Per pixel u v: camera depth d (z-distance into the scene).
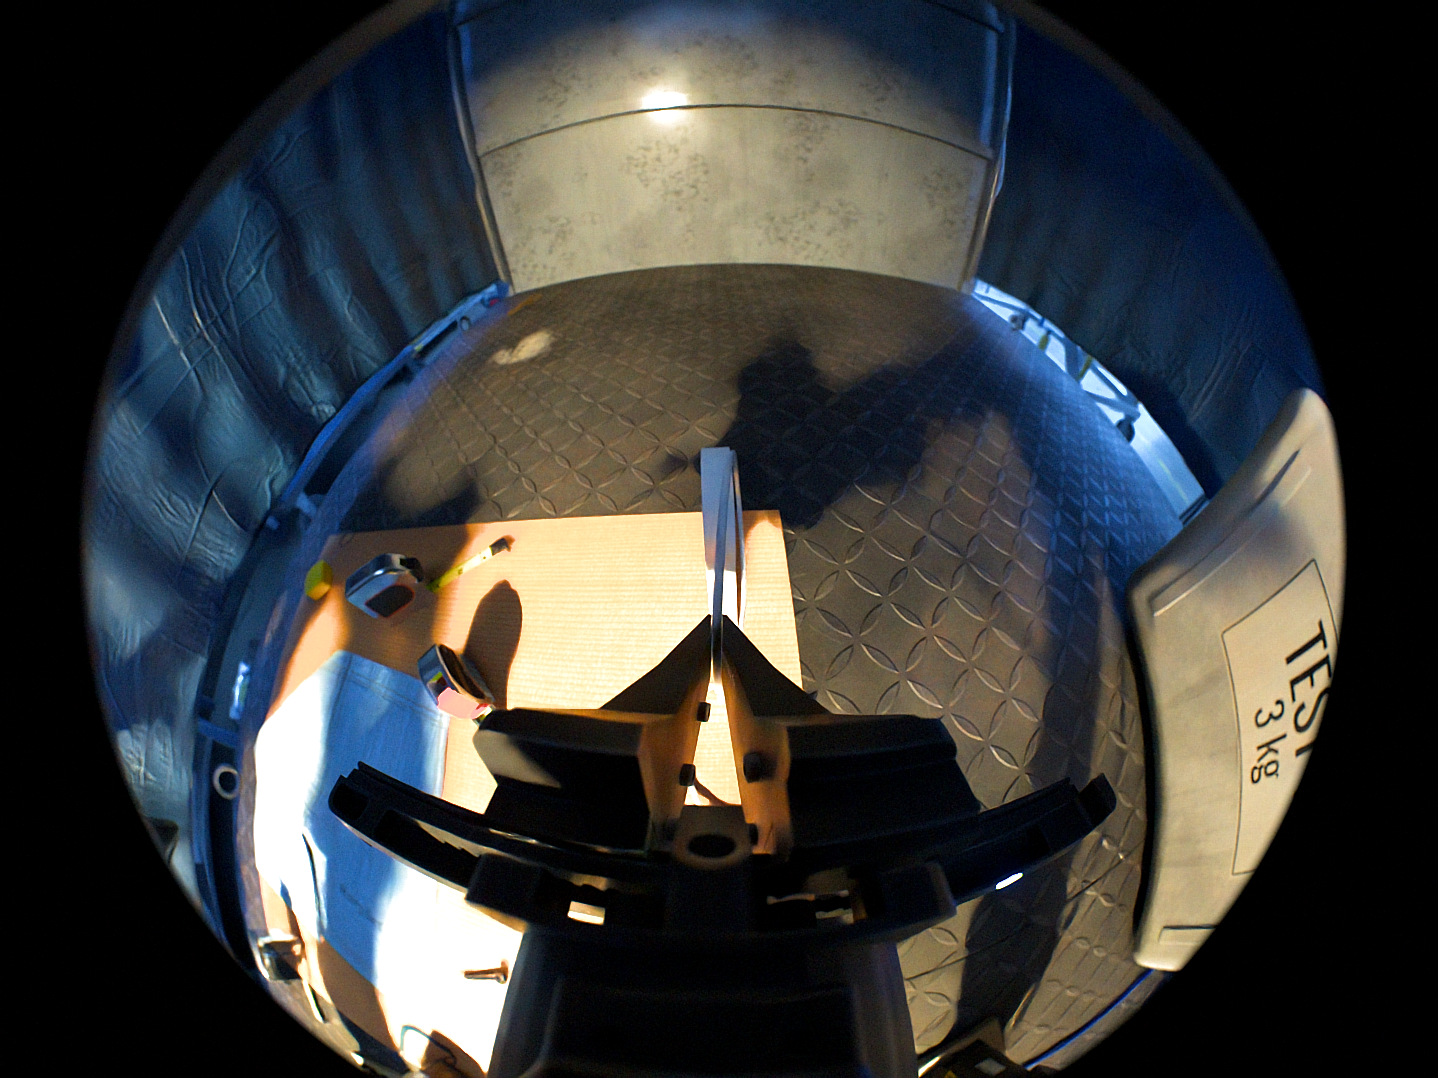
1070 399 0.425
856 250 0.711
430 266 0.445
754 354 0.444
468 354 0.546
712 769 0.185
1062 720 0.171
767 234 0.698
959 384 0.413
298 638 0.223
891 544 0.268
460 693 0.167
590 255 0.726
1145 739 0.137
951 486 0.302
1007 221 0.459
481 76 0.227
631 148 0.495
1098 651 0.194
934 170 0.473
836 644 0.226
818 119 0.423
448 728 0.193
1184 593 0.122
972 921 0.105
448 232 0.456
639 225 0.671
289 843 0.096
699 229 0.689
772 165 0.540
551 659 0.225
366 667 0.211
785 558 0.263
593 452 0.342
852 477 0.310
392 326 0.403
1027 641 0.211
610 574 0.261
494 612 0.245
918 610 0.235
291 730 0.158
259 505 0.212
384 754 0.170
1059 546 0.257
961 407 0.379
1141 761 0.127
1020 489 0.299
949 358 0.460
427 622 0.240
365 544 0.291
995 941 0.089
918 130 0.384
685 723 0.078
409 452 0.378
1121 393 1.102
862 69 0.280
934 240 0.642
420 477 0.345
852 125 0.422
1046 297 0.446
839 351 0.452
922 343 0.485
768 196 0.611
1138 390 0.300
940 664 0.211
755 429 0.350
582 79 0.315
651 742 0.052
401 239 0.341
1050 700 0.182
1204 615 0.098
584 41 0.220
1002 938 0.089
